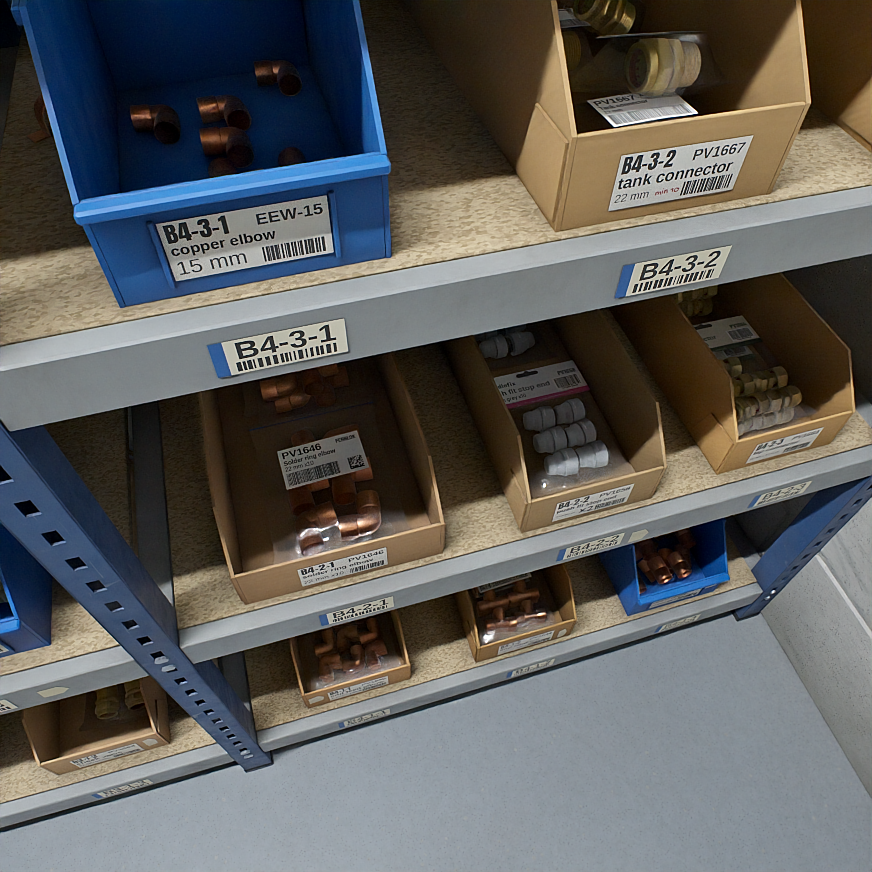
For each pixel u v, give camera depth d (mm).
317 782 1025
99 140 397
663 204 418
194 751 938
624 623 1056
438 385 839
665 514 734
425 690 992
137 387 378
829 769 1040
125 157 448
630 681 1120
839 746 1060
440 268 390
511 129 437
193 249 353
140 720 958
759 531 1141
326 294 376
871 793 1007
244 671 1017
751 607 1140
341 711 973
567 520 726
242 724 870
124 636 592
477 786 1025
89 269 387
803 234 439
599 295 429
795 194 438
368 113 350
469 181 441
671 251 417
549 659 1030
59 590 674
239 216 346
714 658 1144
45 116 487
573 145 366
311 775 1031
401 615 1060
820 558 1015
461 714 1087
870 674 959
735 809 1007
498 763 1044
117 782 913
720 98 457
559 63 356
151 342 357
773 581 1059
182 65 501
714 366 723
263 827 988
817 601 1036
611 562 1079
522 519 698
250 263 369
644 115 417
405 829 989
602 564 1115
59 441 783
